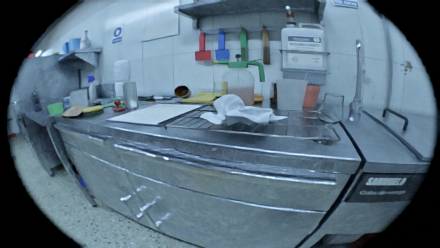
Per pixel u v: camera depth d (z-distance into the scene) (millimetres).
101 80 1325
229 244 522
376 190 246
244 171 328
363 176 253
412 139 274
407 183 210
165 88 1100
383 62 587
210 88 991
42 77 1038
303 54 629
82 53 1084
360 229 290
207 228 506
